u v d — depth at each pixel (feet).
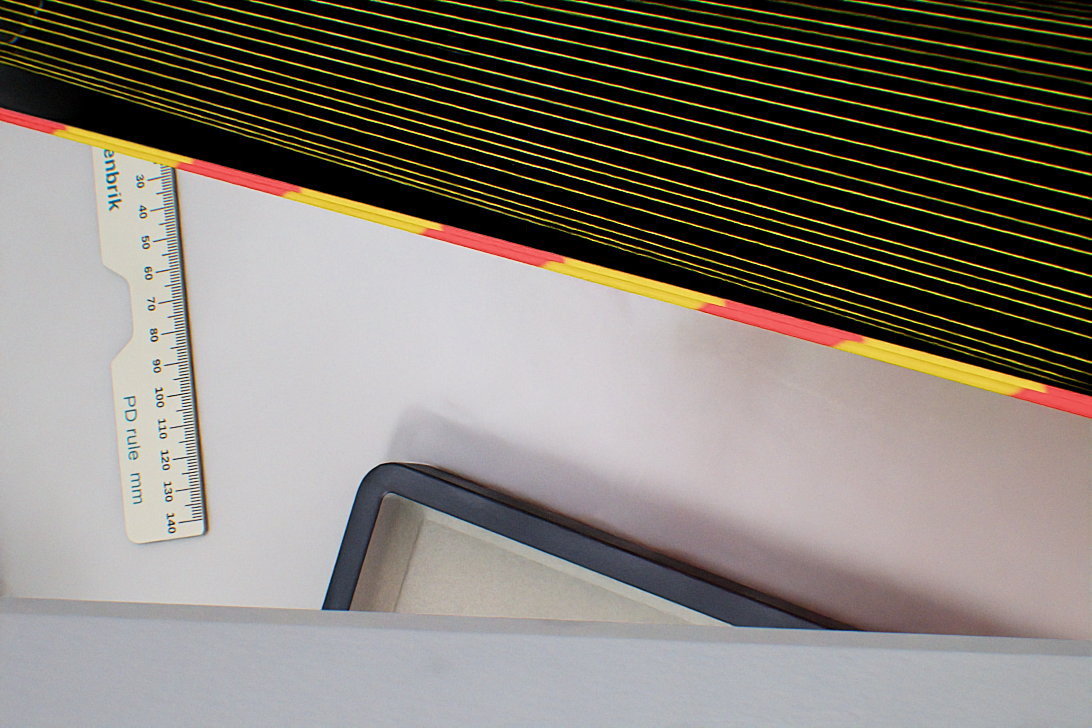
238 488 2.297
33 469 2.412
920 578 1.984
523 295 2.168
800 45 1.005
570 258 1.023
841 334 0.959
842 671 0.240
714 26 1.057
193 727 0.216
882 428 2.006
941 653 0.247
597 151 1.074
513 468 2.163
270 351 2.289
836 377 2.027
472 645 0.242
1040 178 0.976
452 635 0.245
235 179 1.103
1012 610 1.947
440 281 2.208
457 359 2.196
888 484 2.001
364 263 2.247
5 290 2.441
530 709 0.224
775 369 2.053
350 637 0.243
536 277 2.163
